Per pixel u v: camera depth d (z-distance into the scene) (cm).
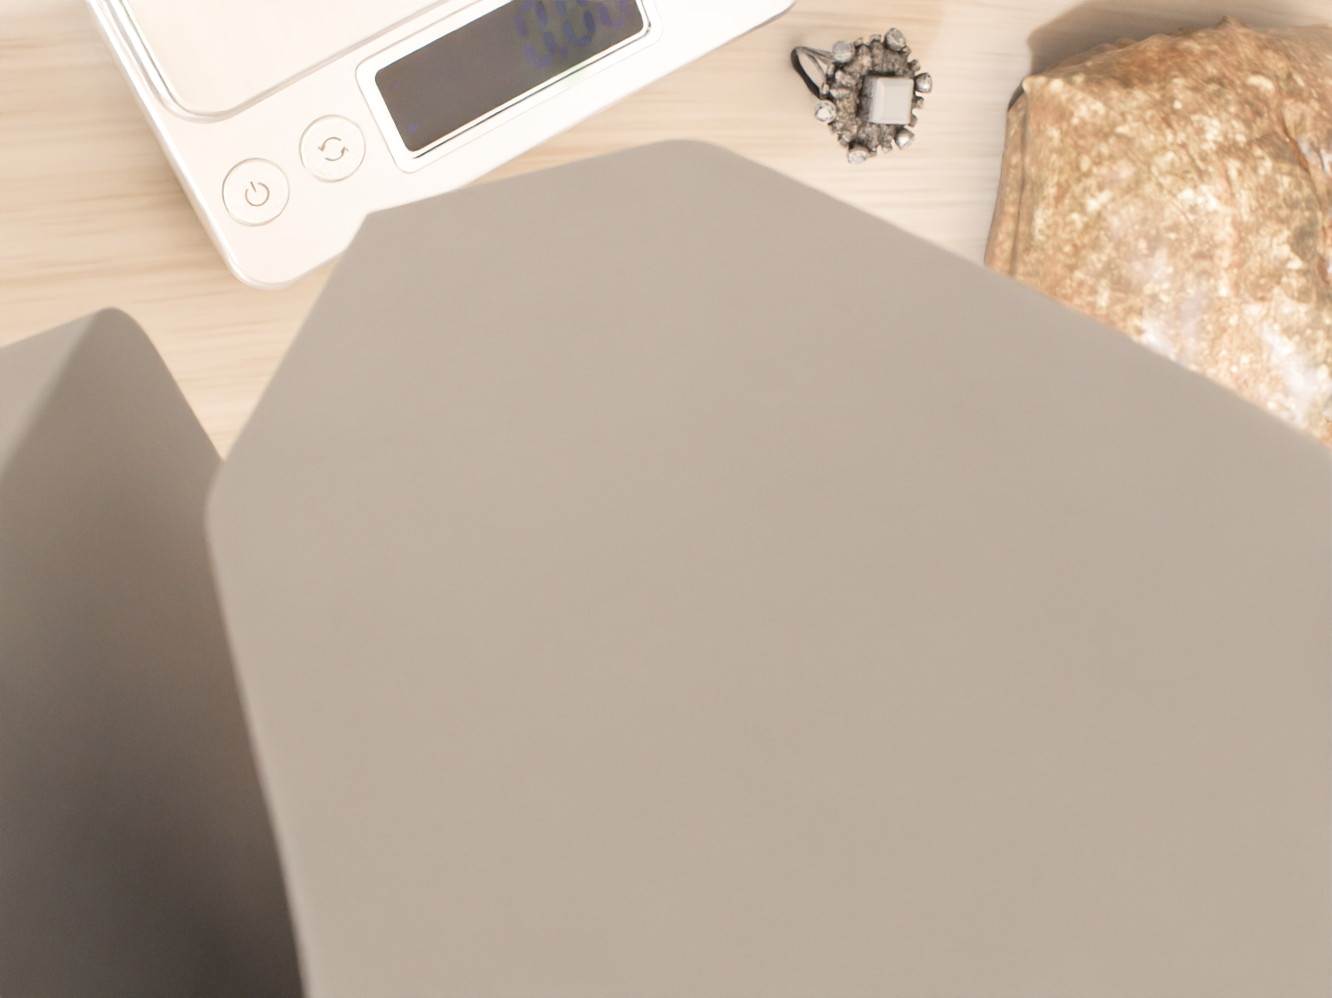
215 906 5.4
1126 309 28.7
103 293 24.1
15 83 21.8
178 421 6.5
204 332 25.3
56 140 22.5
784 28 28.5
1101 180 28.3
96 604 5.2
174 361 25.2
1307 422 28.7
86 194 23.2
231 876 5.6
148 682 5.4
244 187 23.1
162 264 24.4
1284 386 28.6
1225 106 27.9
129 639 5.4
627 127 27.7
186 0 20.7
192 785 5.5
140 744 5.2
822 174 30.5
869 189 31.2
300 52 21.9
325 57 22.2
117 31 21.0
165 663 5.6
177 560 6.1
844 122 26.9
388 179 24.4
